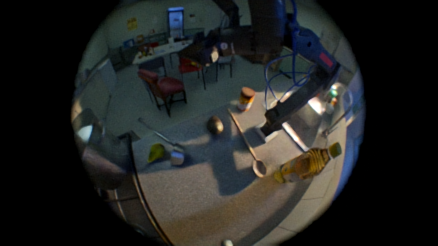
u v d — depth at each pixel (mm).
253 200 259
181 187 277
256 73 2806
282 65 2976
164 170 308
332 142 346
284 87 760
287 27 98
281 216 195
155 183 267
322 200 121
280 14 83
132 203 195
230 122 482
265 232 156
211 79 2341
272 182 302
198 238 146
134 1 1330
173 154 289
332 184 137
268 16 92
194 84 2164
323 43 1053
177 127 438
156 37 2890
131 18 1825
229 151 388
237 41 140
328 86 210
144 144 360
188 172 319
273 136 428
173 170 315
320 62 155
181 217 200
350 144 204
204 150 383
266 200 255
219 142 412
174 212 208
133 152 324
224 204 251
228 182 307
